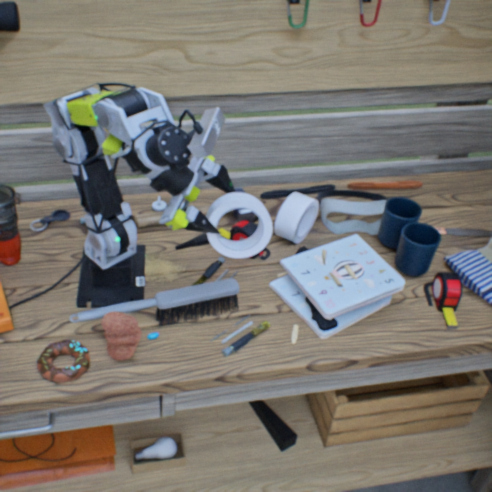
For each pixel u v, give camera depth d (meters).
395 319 1.357
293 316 1.345
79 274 1.397
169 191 1.100
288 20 1.369
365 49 1.483
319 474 1.730
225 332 1.303
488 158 1.819
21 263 1.411
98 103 1.036
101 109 1.034
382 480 1.729
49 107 1.167
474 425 1.873
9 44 1.316
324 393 1.733
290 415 1.860
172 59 1.407
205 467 1.725
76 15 1.303
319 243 1.519
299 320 1.338
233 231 1.454
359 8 1.413
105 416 1.290
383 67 1.524
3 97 1.389
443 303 1.362
